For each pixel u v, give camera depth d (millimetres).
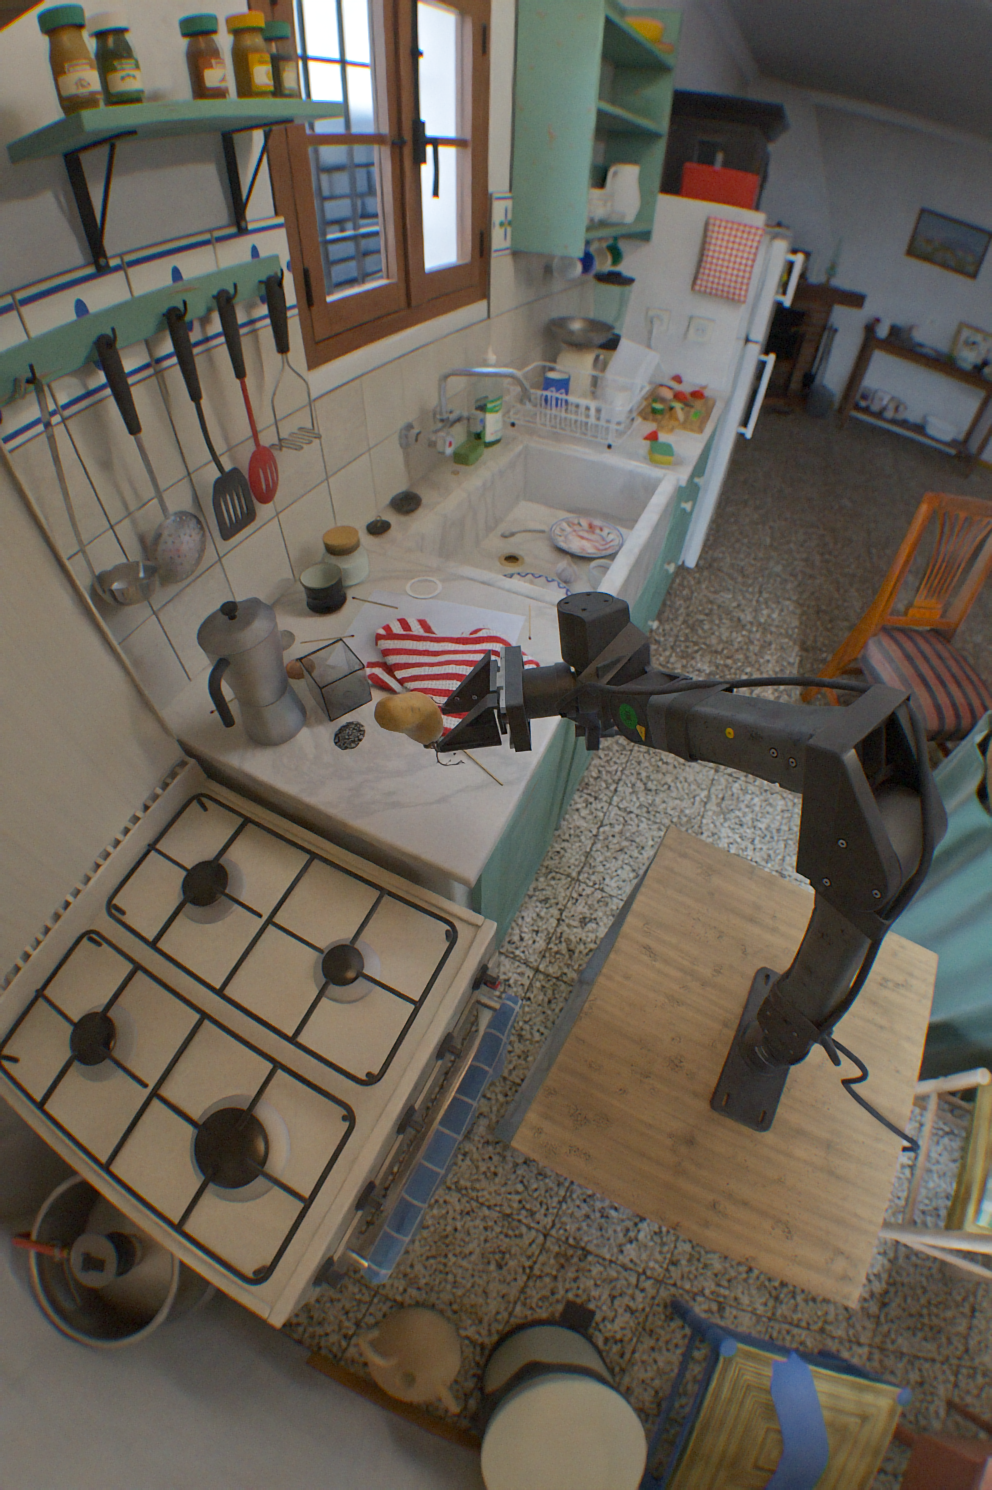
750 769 409
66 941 692
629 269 1645
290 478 913
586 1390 703
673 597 2514
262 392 768
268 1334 946
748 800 1879
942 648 1683
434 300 1043
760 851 1764
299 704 831
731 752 418
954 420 3941
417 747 826
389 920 762
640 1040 606
